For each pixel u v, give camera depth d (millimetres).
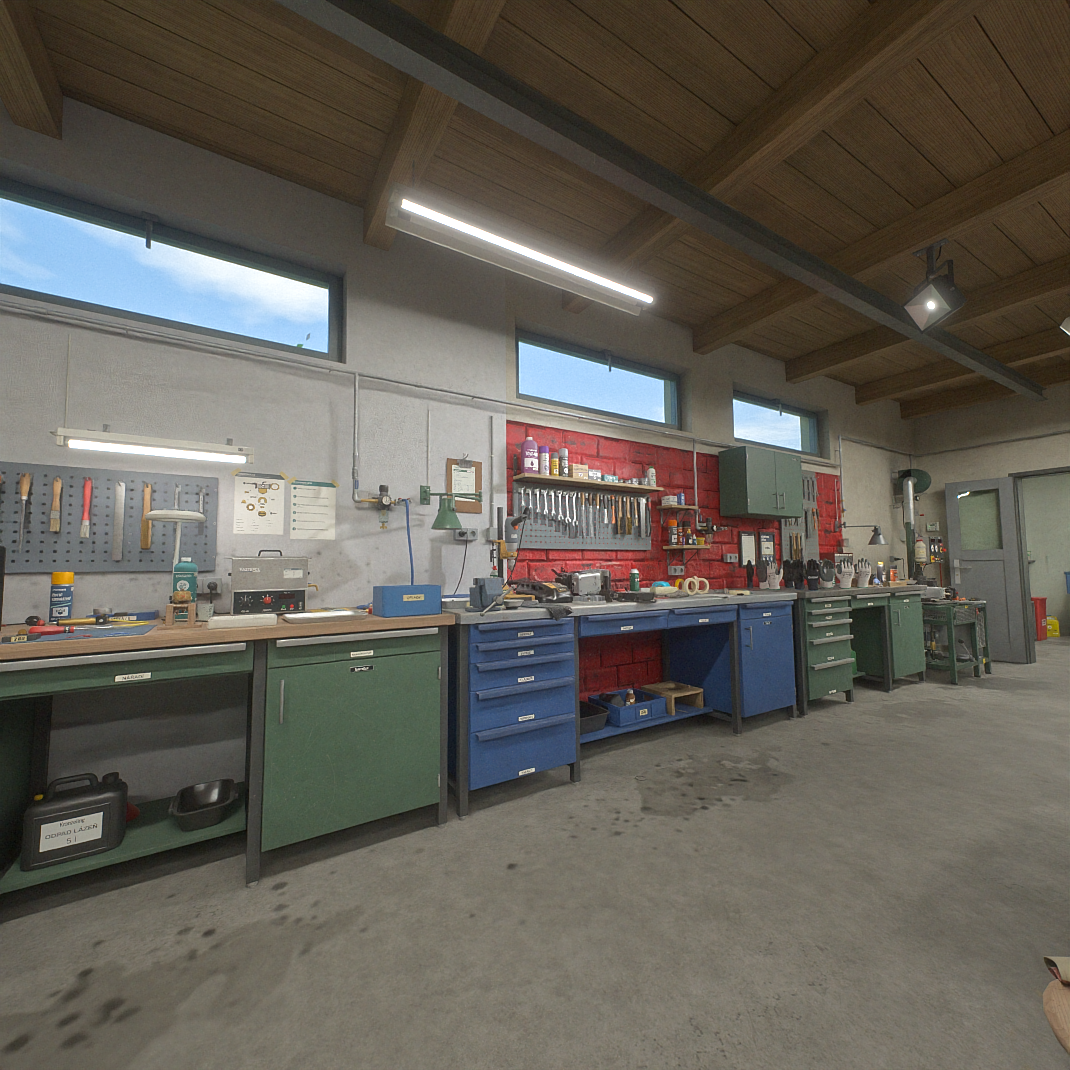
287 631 1734
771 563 3825
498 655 2214
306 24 1794
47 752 1883
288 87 2026
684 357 4013
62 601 1871
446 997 1253
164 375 2179
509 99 1809
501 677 2215
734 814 2142
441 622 2035
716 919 1516
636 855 1845
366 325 2660
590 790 2372
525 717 2266
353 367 2610
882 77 1809
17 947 1451
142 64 1940
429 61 1612
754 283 3439
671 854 1850
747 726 3290
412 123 1962
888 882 1693
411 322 2796
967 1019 1197
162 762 2096
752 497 3951
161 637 1549
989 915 1541
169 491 2147
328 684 1824
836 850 1877
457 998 1250
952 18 1625
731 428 4283
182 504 2168
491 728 2174
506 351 3118
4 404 1914
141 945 1444
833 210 2748
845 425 5322
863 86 1840
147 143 2203
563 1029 1166
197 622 1763
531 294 3246
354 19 1492
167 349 2191
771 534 4472
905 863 1799
